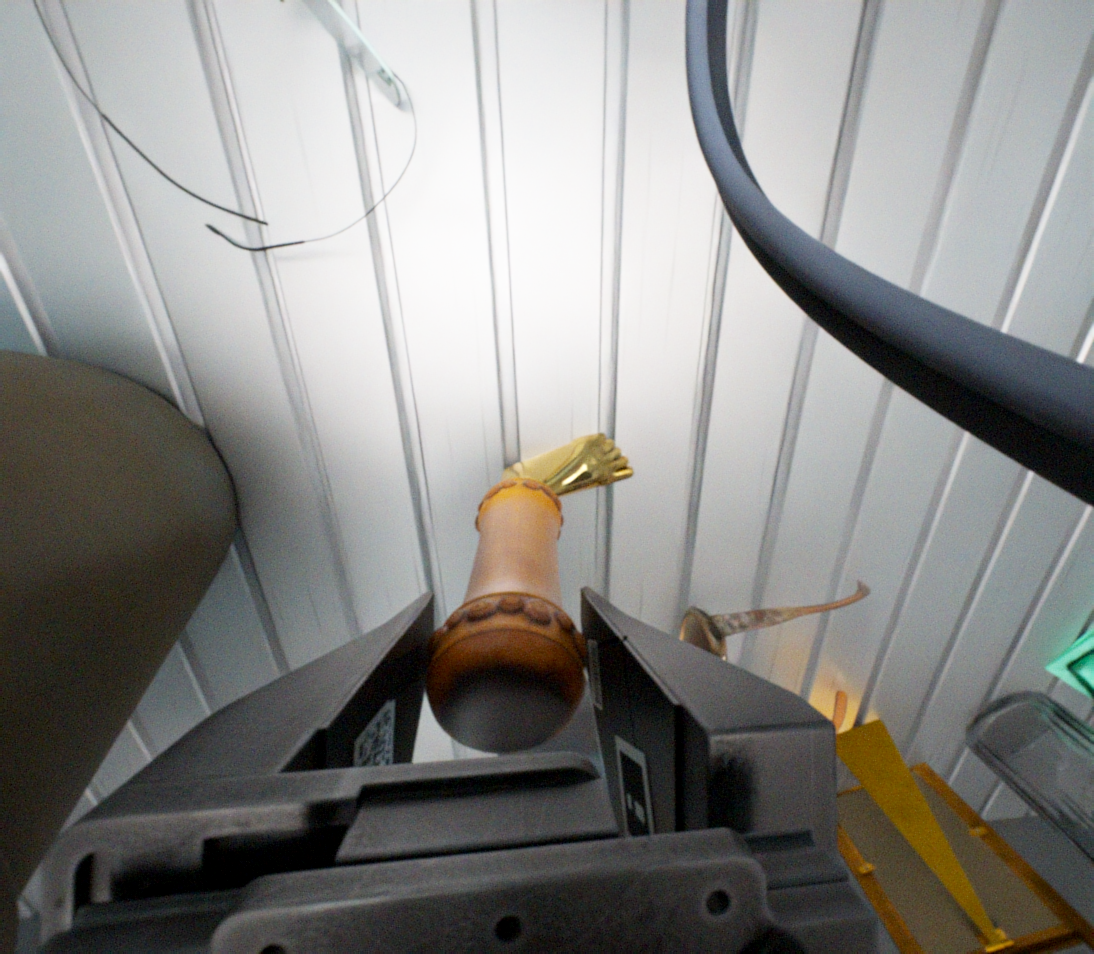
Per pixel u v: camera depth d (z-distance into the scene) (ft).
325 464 0.791
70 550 0.432
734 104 0.663
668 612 0.983
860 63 0.642
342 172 0.627
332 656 0.273
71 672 0.407
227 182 0.621
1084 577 1.036
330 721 0.204
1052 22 0.621
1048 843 1.697
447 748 1.098
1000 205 0.709
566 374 0.761
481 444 0.799
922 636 1.071
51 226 0.626
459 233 0.667
